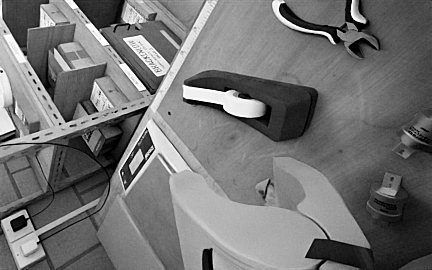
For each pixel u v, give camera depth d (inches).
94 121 33.98
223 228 5.97
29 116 34.23
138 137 26.72
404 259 12.53
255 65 15.58
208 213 6.49
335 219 5.60
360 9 11.41
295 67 13.96
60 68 44.77
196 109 19.92
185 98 16.92
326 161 14.00
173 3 59.08
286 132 12.93
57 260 38.14
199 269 7.04
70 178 45.63
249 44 15.53
